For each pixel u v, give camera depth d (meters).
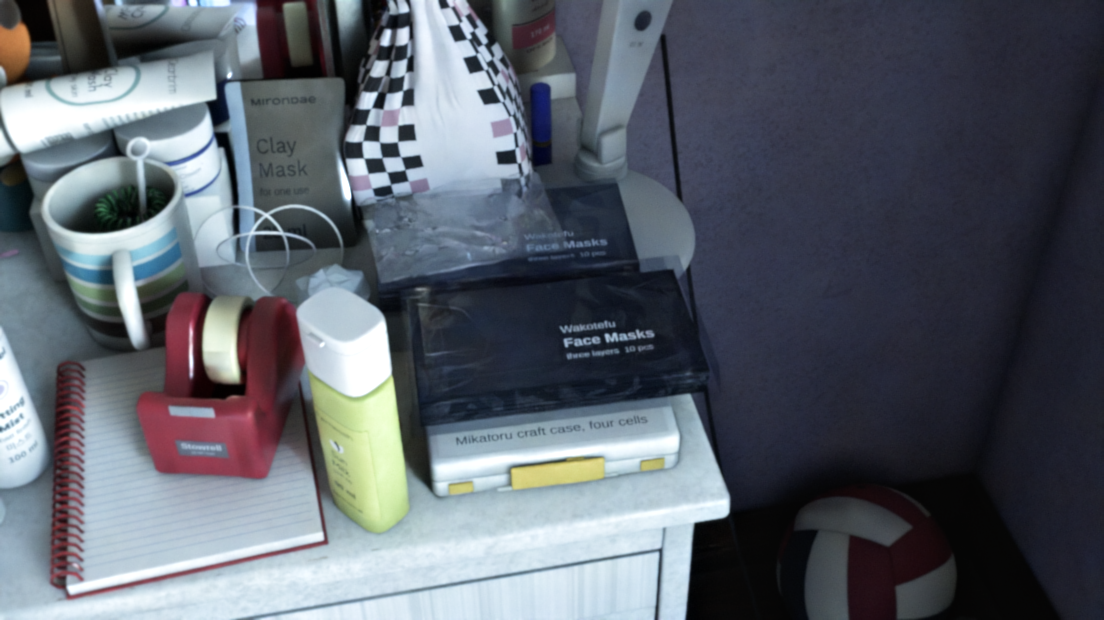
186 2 0.816
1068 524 1.435
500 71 0.855
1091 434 1.362
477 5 1.060
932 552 1.452
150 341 0.758
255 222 0.870
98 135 0.820
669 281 0.780
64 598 0.664
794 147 1.246
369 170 0.857
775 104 1.207
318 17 0.827
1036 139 1.299
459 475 0.701
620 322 0.752
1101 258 1.298
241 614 0.724
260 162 0.860
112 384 0.769
